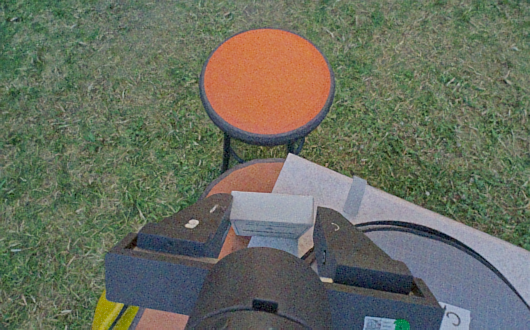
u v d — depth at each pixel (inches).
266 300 3.73
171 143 45.19
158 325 10.43
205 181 42.83
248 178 12.44
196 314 3.93
